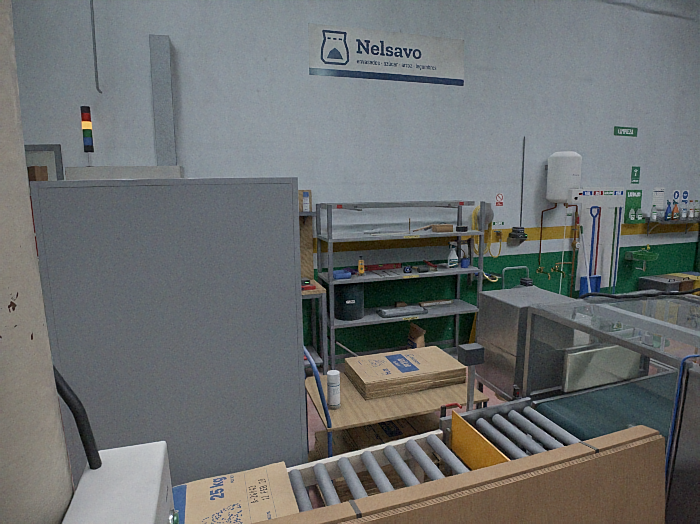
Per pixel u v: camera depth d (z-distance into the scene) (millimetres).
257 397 1747
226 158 3792
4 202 378
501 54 4467
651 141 5312
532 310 2136
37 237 1417
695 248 5881
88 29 3308
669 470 1487
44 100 3292
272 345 1733
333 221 4185
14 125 394
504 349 2400
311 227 4109
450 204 4231
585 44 4778
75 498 467
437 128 4371
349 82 4022
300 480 1670
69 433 1543
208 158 3745
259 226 1644
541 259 5041
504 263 4884
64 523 429
